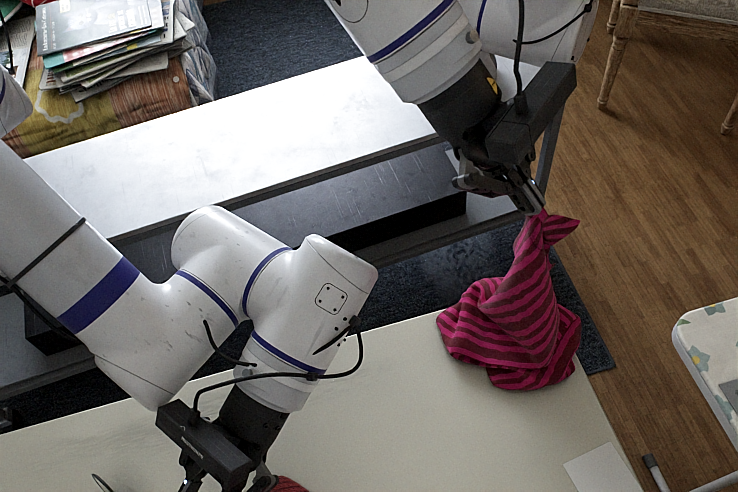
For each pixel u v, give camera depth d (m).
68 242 0.671
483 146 0.632
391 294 1.817
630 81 2.212
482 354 0.875
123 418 0.888
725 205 1.892
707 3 1.724
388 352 0.909
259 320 0.747
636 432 1.549
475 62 0.595
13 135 1.625
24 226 0.650
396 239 1.655
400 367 0.895
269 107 1.395
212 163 1.317
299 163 1.296
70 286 0.670
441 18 0.564
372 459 0.827
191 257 0.782
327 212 1.596
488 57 1.321
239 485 0.751
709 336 0.765
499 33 1.151
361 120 1.349
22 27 1.774
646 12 1.796
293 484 0.812
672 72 2.219
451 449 0.825
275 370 0.716
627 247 1.841
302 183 1.298
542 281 0.740
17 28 1.774
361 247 1.640
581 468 0.798
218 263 0.759
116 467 0.850
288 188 1.295
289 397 0.726
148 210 1.261
